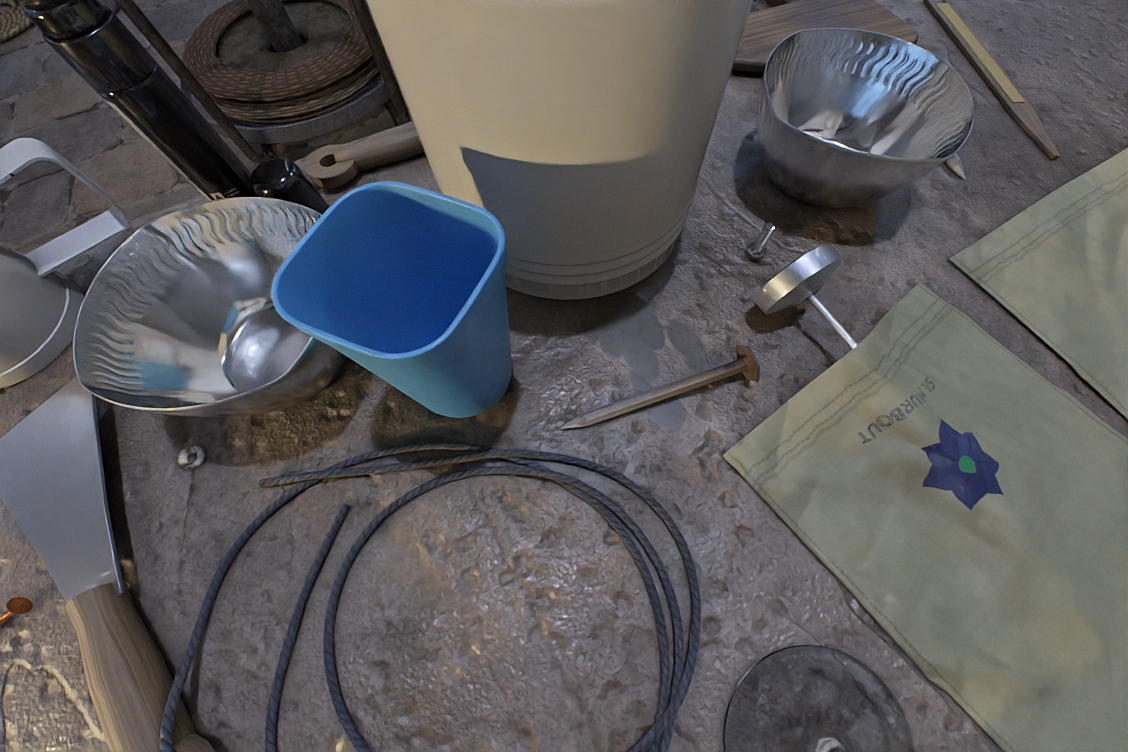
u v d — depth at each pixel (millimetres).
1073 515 202
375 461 216
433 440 220
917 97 259
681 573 197
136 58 181
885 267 258
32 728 174
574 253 209
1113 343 236
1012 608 188
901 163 214
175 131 207
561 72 127
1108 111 312
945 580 193
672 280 254
